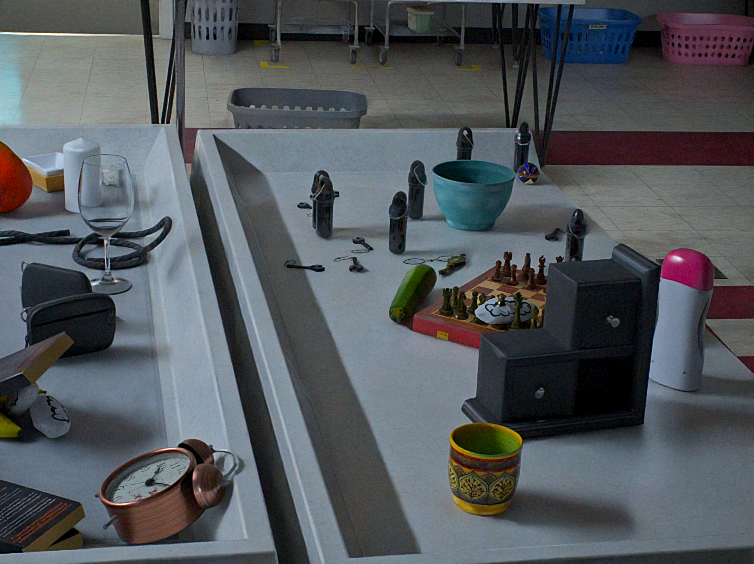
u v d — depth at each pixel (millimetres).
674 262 2066
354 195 2961
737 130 7140
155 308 2329
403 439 1927
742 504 1799
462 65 8321
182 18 3363
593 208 5802
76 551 1478
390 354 2195
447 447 1911
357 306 2376
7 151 2714
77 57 8064
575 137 6868
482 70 8215
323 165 3109
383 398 2045
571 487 1821
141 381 2062
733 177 6328
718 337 4560
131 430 1915
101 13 9363
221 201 2617
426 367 2155
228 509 1608
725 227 5642
